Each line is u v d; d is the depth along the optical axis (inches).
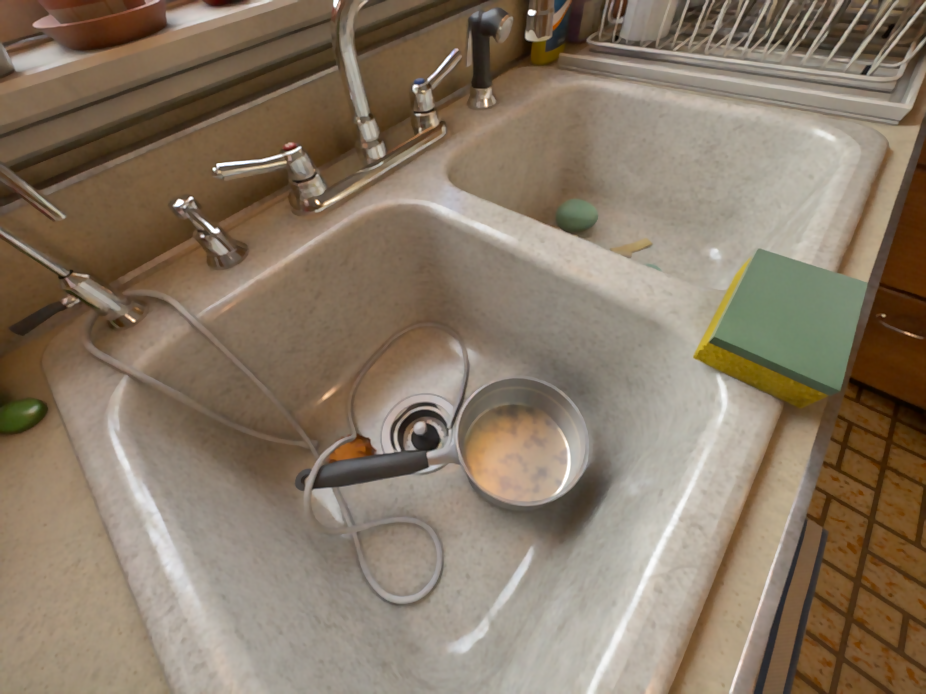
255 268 13.41
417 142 17.09
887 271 32.77
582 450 13.38
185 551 8.02
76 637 7.44
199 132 13.57
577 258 12.11
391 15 16.97
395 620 12.48
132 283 14.30
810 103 17.21
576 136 23.18
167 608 7.20
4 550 8.62
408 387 18.73
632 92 19.79
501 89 21.32
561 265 12.07
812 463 8.08
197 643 6.82
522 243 12.86
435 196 15.16
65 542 8.60
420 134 17.20
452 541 14.29
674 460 9.08
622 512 9.99
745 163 18.41
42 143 10.97
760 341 8.29
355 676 8.84
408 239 16.57
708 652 6.42
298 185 14.27
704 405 9.37
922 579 33.49
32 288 12.35
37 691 6.98
